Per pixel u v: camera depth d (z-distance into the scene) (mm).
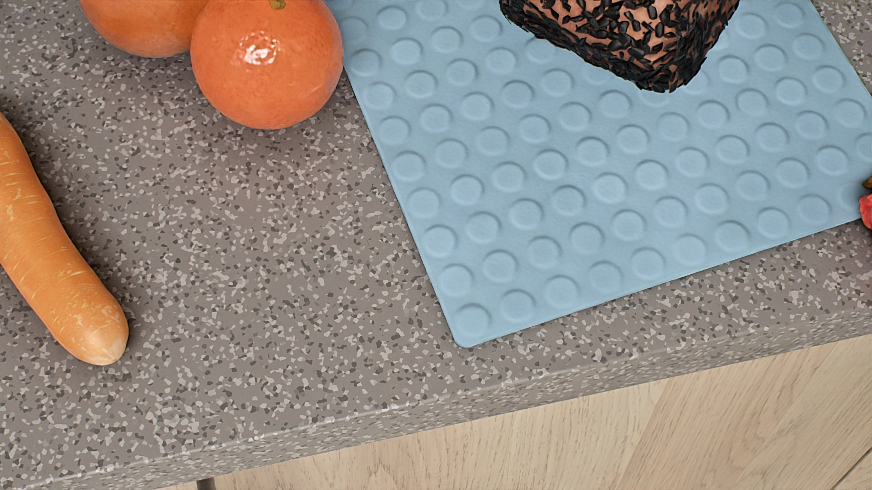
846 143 654
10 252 586
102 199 633
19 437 573
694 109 662
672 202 635
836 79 673
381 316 606
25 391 584
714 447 915
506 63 674
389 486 816
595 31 645
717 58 678
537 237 624
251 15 594
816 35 687
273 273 615
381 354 596
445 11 690
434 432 746
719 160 648
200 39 607
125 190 636
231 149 649
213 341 598
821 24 691
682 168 645
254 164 645
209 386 587
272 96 603
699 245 624
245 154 648
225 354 595
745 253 622
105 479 576
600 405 773
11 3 691
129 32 628
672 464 929
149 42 633
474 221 628
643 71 651
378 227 629
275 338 599
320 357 595
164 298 608
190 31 635
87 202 632
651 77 651
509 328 600
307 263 618
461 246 621
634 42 638
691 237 626
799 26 690
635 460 897
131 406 581
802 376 817
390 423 599
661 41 636
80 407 581
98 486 582
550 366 595
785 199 637
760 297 614
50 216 598
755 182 642
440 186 637
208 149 649
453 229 625
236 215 630
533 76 671
